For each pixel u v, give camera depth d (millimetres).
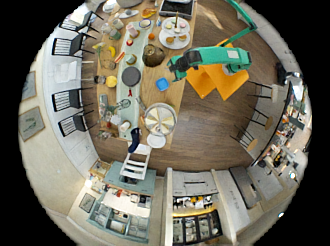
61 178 696
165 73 603
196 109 1477
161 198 1876
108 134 792
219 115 1497
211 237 571
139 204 1324
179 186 1824
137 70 557
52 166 541
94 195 1324
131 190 1600
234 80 615
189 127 1659
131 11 238
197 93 1338
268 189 954
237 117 1478
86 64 1013
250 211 899
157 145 911
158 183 2343
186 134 1740
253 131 1337
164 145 948
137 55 525
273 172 1075
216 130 1663
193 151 1969
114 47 464
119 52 497
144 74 610
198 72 1151
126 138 930
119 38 416
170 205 1295
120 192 1493
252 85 1077
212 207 1486
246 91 1175
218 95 1313
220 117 1515
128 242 520
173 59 292
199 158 2094
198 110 1483
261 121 1111
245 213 736
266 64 684
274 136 639
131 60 503
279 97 559
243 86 1141
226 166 2344
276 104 665
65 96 891
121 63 552
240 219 649
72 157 1201
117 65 559
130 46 477
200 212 1453
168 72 598
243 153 2044
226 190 1609
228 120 1532
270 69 694
